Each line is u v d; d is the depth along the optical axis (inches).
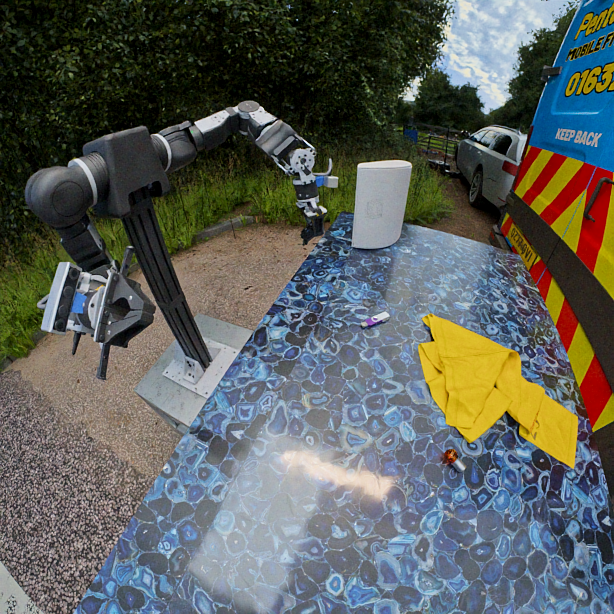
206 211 108.81
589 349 23.81
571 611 5.25
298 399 17.46
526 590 6.75
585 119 24.46
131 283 10.66
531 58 427.12
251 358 20.12
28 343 56.03
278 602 8.07
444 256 31.46
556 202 35.95
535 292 25.95
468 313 23.35
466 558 8.83
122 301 10.07
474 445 13.87
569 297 30.02
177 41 65.61
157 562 8.96
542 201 41.13
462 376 17.24
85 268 16.70
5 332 52.43
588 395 21.91
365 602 7.94
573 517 8.73
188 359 31.56
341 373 18.98
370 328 22.25
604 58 17.99
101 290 9.91
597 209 24.38
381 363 19.51
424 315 23.28
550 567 7.19
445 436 14.68
